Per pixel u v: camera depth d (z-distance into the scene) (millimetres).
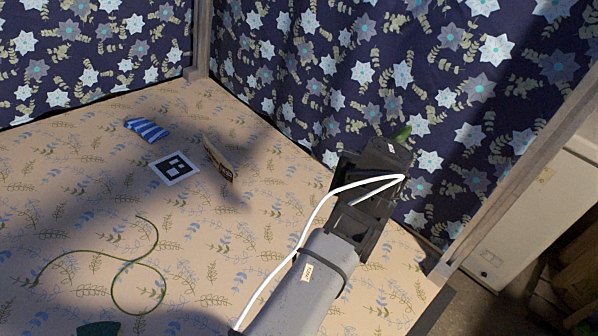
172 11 1159
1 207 833
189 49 1296
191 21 1236
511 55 691
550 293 1765
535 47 666
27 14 899
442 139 837
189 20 1228
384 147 495
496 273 1689
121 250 811
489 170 807
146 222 872
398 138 732
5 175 894
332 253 409
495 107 749
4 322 672
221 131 1148
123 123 1095
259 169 1061
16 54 921
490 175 810
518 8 652
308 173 1085
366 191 479
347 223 447
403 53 832
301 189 1035
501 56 700
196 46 1262
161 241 844
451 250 873
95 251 795
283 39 1069
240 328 739
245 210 949
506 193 745
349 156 604
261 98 1225
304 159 1125
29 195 867
